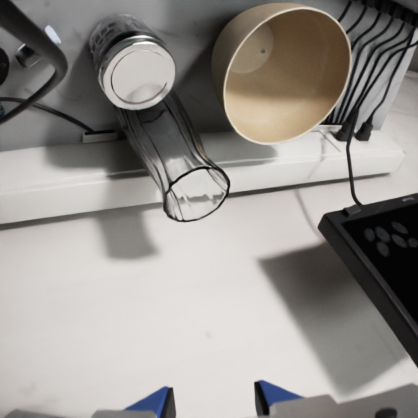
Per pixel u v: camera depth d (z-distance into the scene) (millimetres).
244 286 430
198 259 447
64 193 401
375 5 494
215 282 425
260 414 117
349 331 405
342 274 477
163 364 331
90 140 460
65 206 414
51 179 393
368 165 641
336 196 618
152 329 359
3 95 367
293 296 432
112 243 435
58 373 293
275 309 412
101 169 427
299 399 100
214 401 311
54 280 372
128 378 310
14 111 211
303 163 552
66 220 444
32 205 390
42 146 442
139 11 378
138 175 438
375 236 361
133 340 344
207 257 452
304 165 557
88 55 389
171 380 319
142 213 486
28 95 385
